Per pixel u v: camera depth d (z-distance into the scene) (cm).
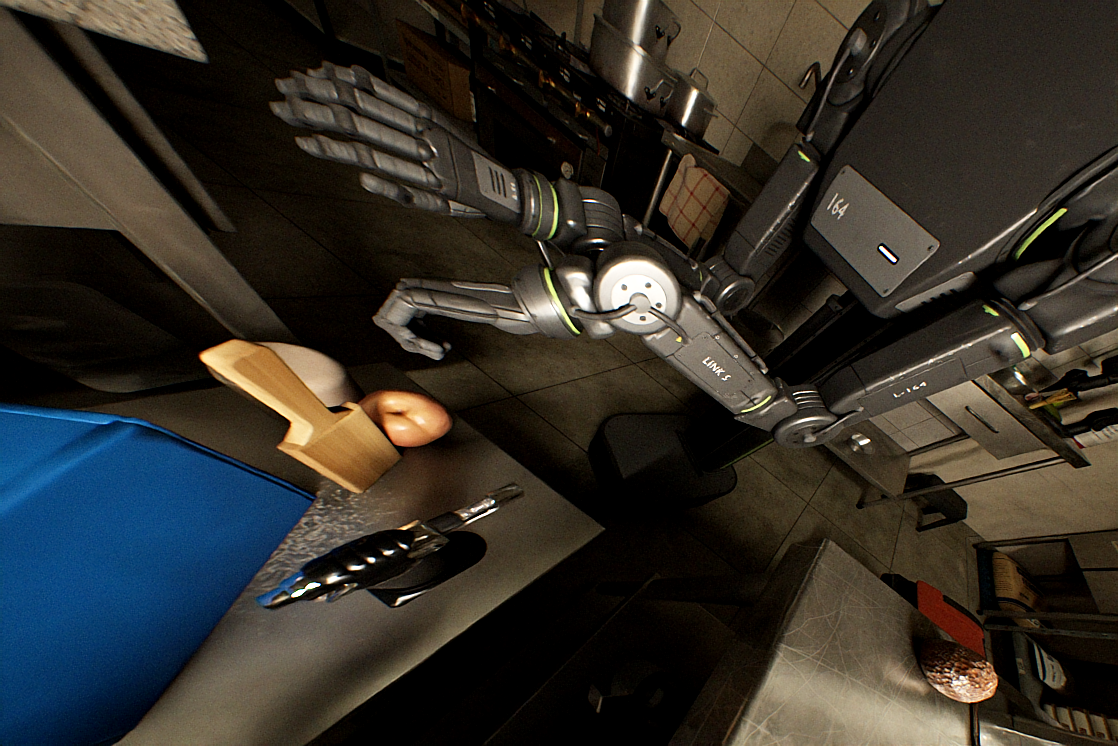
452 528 21.9
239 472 20.6
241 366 15.5
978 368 30.7
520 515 36.2
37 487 12.6
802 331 60.6
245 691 21.6
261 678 22.2
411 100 21.7
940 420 175.8
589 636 40.1
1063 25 21.1
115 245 55.3
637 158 130.2
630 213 135.8
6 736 13.8
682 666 42.7
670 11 109.4
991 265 28.8
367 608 26.5
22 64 15.3
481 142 127.2
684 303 23.7
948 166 27.0
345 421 23.5
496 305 21.9
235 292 27.1
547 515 37.6
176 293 62.5
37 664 14.1
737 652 16.9
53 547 13.5
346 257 107.2
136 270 59.1
